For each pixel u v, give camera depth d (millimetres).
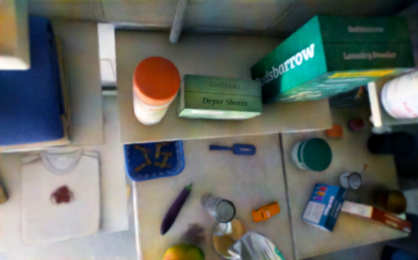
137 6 470
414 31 505
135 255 1775
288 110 633
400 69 429
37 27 388
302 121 640
